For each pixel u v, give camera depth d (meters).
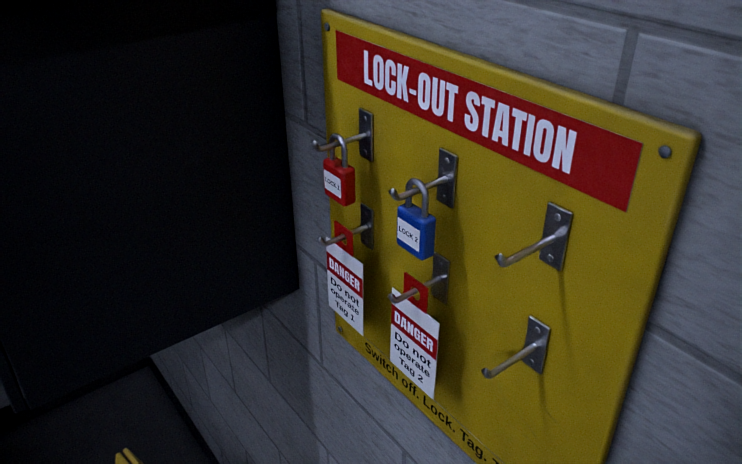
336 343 0.897
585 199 0.441
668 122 0.380
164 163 0.717
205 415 1.813
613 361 0.469
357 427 0.936
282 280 0.910
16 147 0.613
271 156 0.806
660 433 0.471
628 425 0.495
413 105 0.559
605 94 0.414
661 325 0.439
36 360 0.721
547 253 0.483
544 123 0.447
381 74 0.582
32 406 0.742
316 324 0.933
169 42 0.663
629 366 0.462
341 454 1.027
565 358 0.510
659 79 0.381
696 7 0.350
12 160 0.615
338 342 0.890
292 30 0.710
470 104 0.501
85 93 0.631
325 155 0.744
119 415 2.157
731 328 0.397
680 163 0.375
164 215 0.745
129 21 0.629
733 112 0.352
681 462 0.464
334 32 0.623
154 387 2.266
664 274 0.423
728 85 0.350
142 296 0.773
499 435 0.622
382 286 0.712
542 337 0.519
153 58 0.659
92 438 2.076
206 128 0.732
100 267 0.722
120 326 0.772
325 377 0.973
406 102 0.566
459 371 0.642
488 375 0.495
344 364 0.899
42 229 0.662
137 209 0.720
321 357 0.960
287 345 1.064
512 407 0.589
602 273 0.450
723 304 0.396
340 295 0.727
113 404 2.199
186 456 2.014
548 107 0.440
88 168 0.665
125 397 2.226
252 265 0.862
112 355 0.782
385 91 0.586
